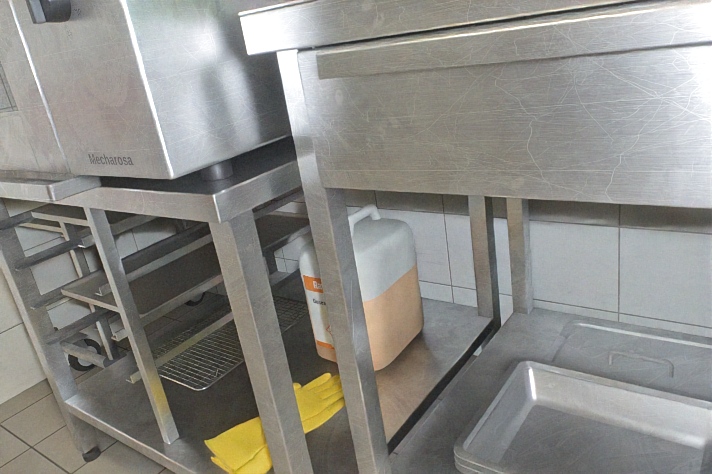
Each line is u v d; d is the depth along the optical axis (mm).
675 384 979
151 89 549
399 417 1046
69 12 567
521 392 948
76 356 1584
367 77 540
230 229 659
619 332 1147
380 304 1136
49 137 698
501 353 1148
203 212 643
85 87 607
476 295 1423
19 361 1679
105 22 543
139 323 1000
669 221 1087
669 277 1126
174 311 2050
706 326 1120
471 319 1327
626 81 410
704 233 1058
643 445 832
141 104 558
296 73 624
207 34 595
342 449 991
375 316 1133
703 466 779
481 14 447
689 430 824
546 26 396
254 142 661
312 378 1207
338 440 1014
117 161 625
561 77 435
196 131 595
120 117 589
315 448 1005
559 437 873
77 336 1711
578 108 436
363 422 790
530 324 1230
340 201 691
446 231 1404
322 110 588
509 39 414
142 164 598
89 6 548
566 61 429
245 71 641
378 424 809
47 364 1241
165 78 560
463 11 455
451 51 444
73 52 595
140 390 1270
